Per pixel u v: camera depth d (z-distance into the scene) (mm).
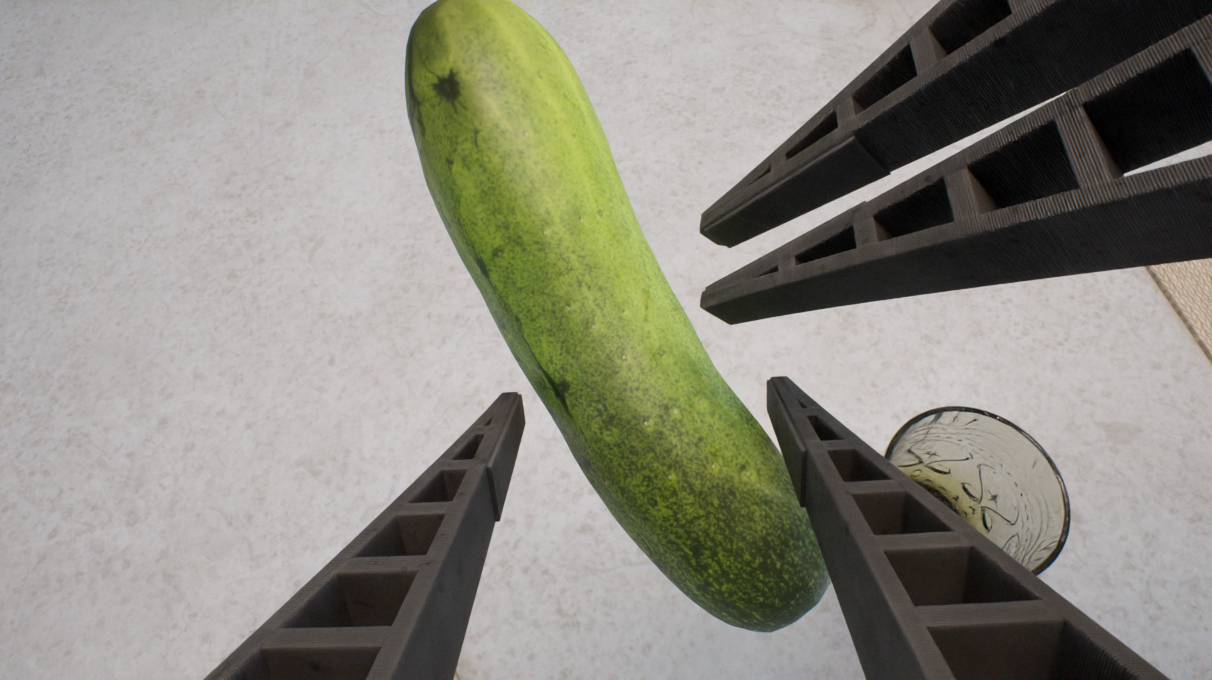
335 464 422
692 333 157
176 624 379
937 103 110
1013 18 98
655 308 151
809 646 355
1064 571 364
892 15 600
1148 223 80
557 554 386
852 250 107
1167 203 75
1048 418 408
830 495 111
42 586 394
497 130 146
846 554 103
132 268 510
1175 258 85
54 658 373
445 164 152
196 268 506
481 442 139
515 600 375
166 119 591
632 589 374
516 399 162
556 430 424
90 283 505
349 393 446
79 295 500
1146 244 83
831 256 110
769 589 138
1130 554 366
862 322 448
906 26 591
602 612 369
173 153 569
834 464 126
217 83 611
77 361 471
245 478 420
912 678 77
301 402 444
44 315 493
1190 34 77
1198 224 77
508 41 153
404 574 100
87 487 423
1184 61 78
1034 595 84
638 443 141
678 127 546
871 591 91
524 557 387
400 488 411
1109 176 79
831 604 364
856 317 450
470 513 117
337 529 401
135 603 386
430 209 520
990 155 94
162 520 410
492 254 149
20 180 566
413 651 87
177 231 525
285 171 550
